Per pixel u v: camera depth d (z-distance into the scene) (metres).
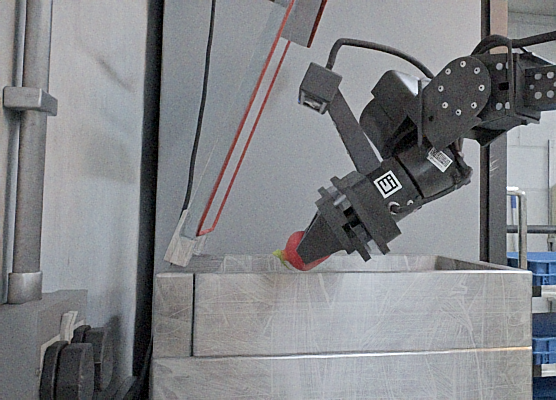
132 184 1.072
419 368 0.751
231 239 1.157
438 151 0.577
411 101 0.588
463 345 0.764
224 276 0.709
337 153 1.209
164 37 1.153
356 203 0.559
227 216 1.158
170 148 1.144
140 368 1.209
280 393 0.715
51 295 0.550
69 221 0.702
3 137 0.509
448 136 0.564
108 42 0.865
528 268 1.586
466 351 0.765
